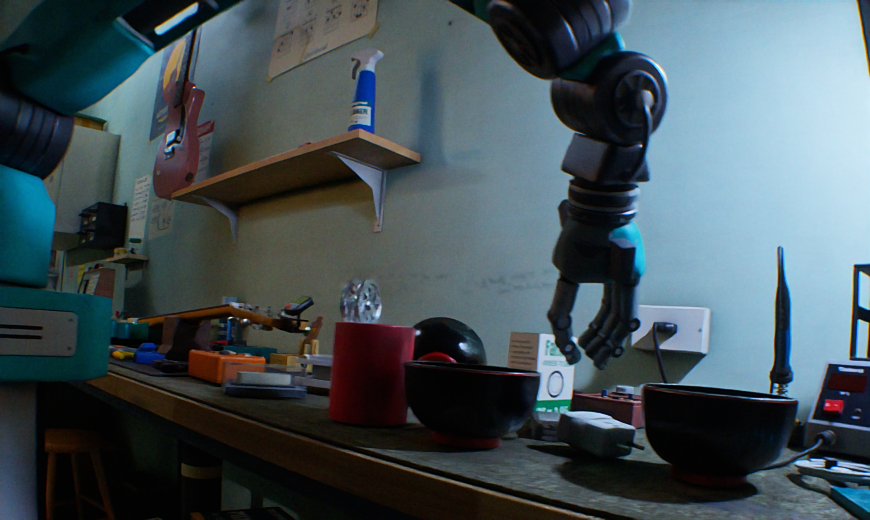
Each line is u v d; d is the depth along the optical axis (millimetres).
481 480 352
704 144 778
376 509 428
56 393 2287
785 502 307
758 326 722
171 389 679
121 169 2637
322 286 1417
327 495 507
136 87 2611
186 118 1779
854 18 591
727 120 749
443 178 1153
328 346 1391
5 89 399
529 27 328
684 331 771
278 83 1624
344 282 1359
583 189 415
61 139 483
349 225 1355
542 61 353
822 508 290
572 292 465
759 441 315
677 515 284
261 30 1729
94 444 1737
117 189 2654
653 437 369
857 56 597
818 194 657
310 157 1211
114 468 2196
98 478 1788
